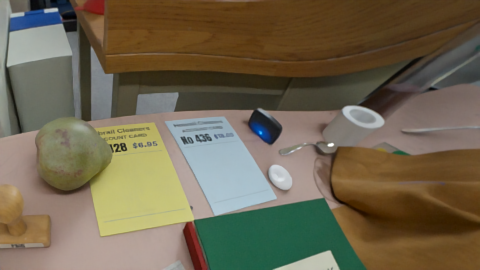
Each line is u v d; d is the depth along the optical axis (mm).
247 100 716
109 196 313
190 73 487
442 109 452
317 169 362
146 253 285
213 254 264
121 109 532
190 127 375
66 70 487
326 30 419
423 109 454
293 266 260
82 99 1028
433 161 315
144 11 336
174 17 351
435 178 302
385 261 266
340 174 349
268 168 351
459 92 475
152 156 344
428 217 268
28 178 322
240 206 316
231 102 798
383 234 283
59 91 527
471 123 429
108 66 416
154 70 441
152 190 320
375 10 420
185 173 336
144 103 1693
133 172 330
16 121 560
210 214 310
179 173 335
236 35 392
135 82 480
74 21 2136
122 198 313
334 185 336
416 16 459
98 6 486
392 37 478
